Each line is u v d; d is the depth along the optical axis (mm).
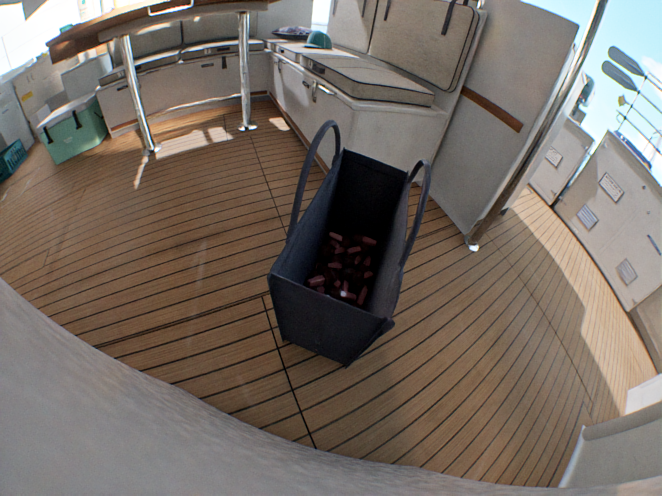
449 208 1040
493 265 876
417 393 534
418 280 767
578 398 495
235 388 483
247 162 1051
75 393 65
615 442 226
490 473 384
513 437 443
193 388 457
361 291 631
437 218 1001
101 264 586
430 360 595
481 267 856
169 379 452
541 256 999
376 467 325
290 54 1032
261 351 553
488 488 163
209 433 188
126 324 499
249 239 767
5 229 487
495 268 867
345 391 522
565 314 761
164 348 496
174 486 60
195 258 685
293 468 189
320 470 215
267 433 397
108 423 69
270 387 502
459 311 709
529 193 1515
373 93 666
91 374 108
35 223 589
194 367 489
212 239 742
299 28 1379
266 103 1609
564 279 921
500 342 648
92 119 944
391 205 631
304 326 451
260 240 772
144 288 582
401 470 322
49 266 503
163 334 517
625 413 385
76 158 972
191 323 557
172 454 90
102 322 476
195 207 823
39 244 536
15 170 806
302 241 463
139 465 57
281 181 987
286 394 498
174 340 516
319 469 219
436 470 405
